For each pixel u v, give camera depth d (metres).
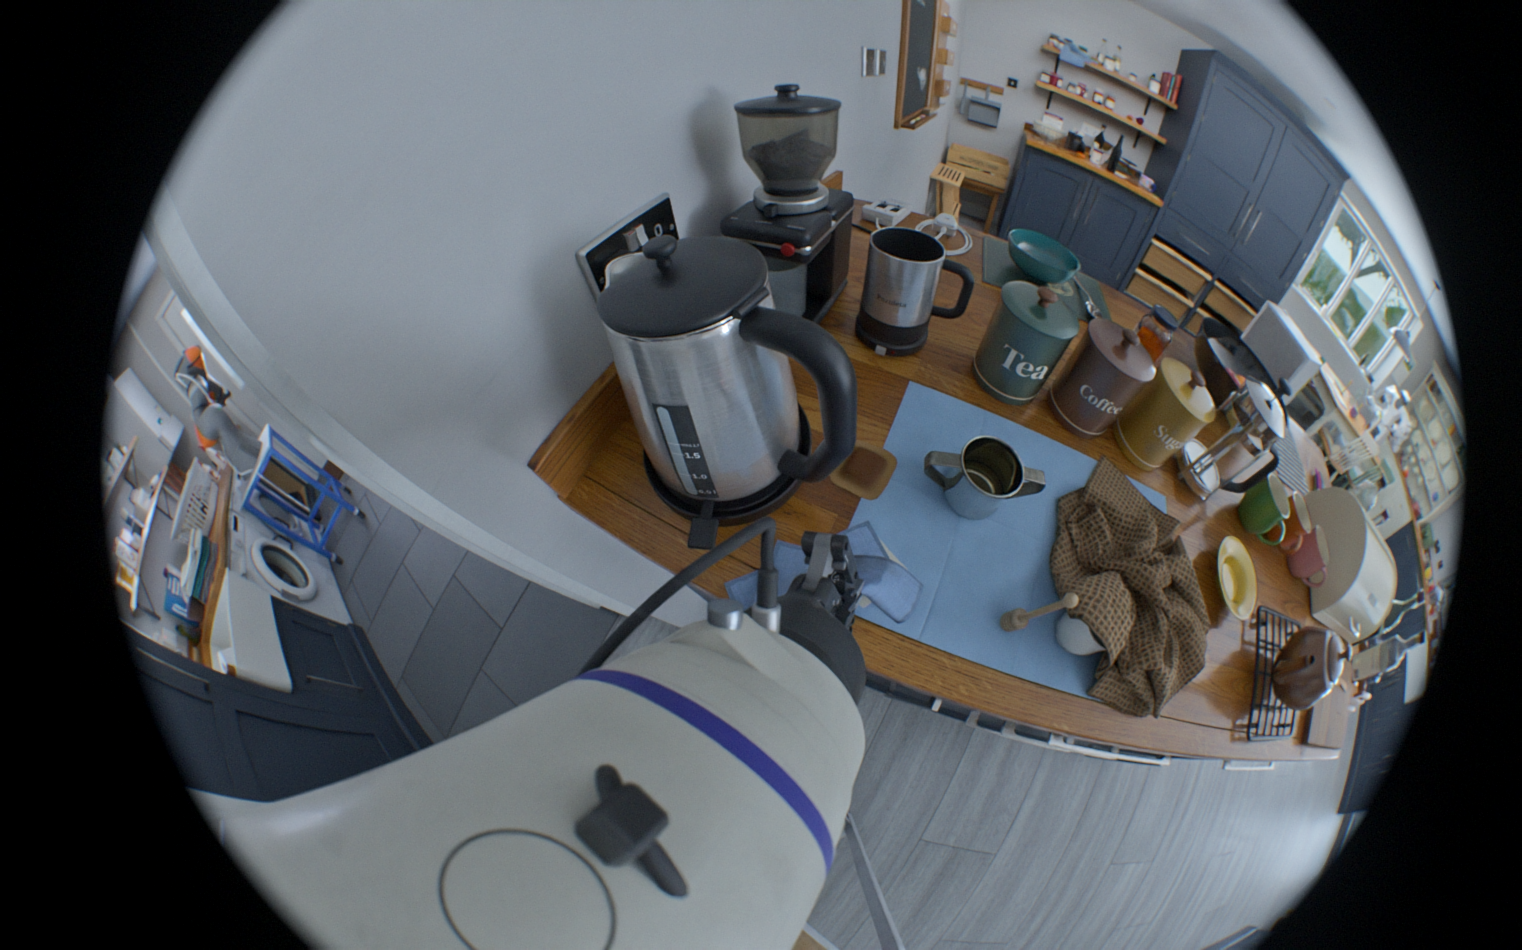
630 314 0.217
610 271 0.268
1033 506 0.382
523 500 0.368
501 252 0.238
